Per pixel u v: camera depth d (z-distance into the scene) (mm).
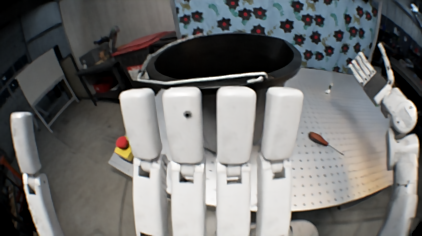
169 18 1505
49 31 2061
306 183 255
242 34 380
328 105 454
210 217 734
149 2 1368
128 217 684
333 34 539
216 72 461
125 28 1651
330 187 222
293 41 662
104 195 800
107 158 1145
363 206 413
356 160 245
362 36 454
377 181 154
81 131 1505
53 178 739
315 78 623
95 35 1769
